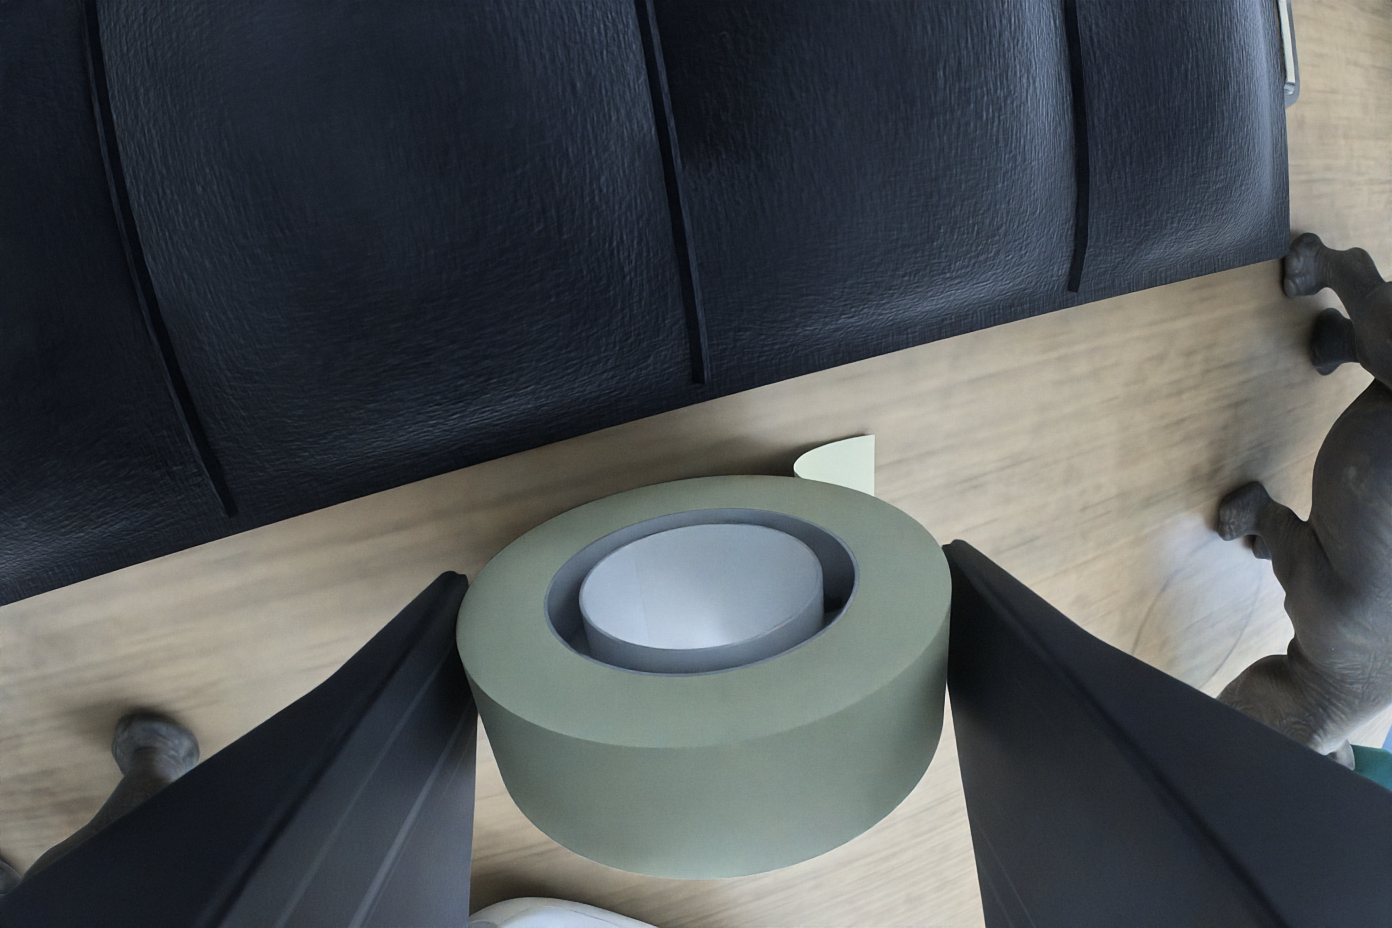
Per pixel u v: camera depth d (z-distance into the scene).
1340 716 0.134
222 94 0.062
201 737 0.111
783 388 0.120
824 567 0.103
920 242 0.092
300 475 0.089
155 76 0.063
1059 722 0.065
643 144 0.084
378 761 0.069
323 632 0.111
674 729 0.071
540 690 0.078
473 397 0.087
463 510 0.112
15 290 0.063
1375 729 0.274
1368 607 0.124
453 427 0.091
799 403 0.122
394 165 0.068
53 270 0.066
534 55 0.071
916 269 0.095
